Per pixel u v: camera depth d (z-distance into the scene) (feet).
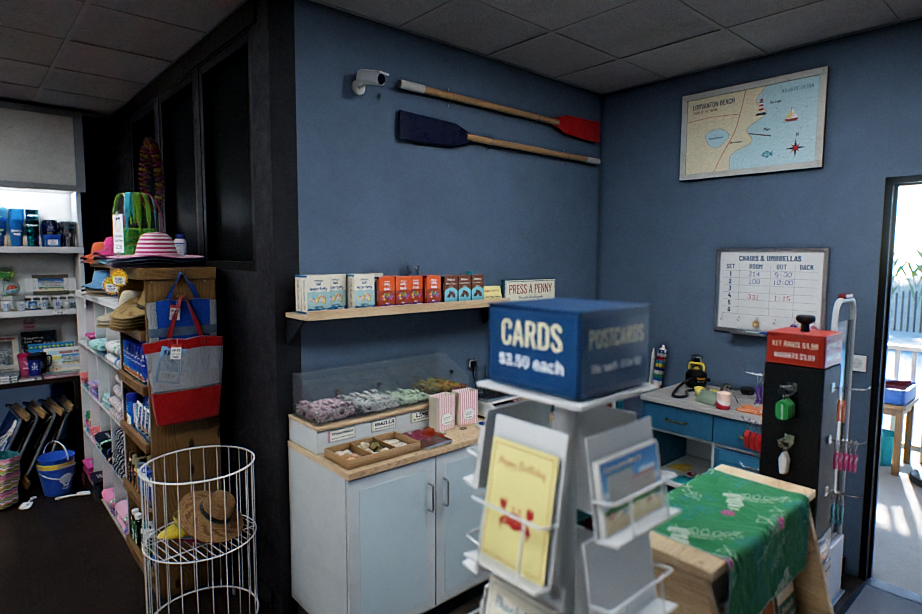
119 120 14.918
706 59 10.926
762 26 9.355
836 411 5.221
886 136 9.333
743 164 10.972
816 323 10.207
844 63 9.710
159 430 9.057
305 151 8.529
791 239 10.473
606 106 13.231
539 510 2.619
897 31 9.151
